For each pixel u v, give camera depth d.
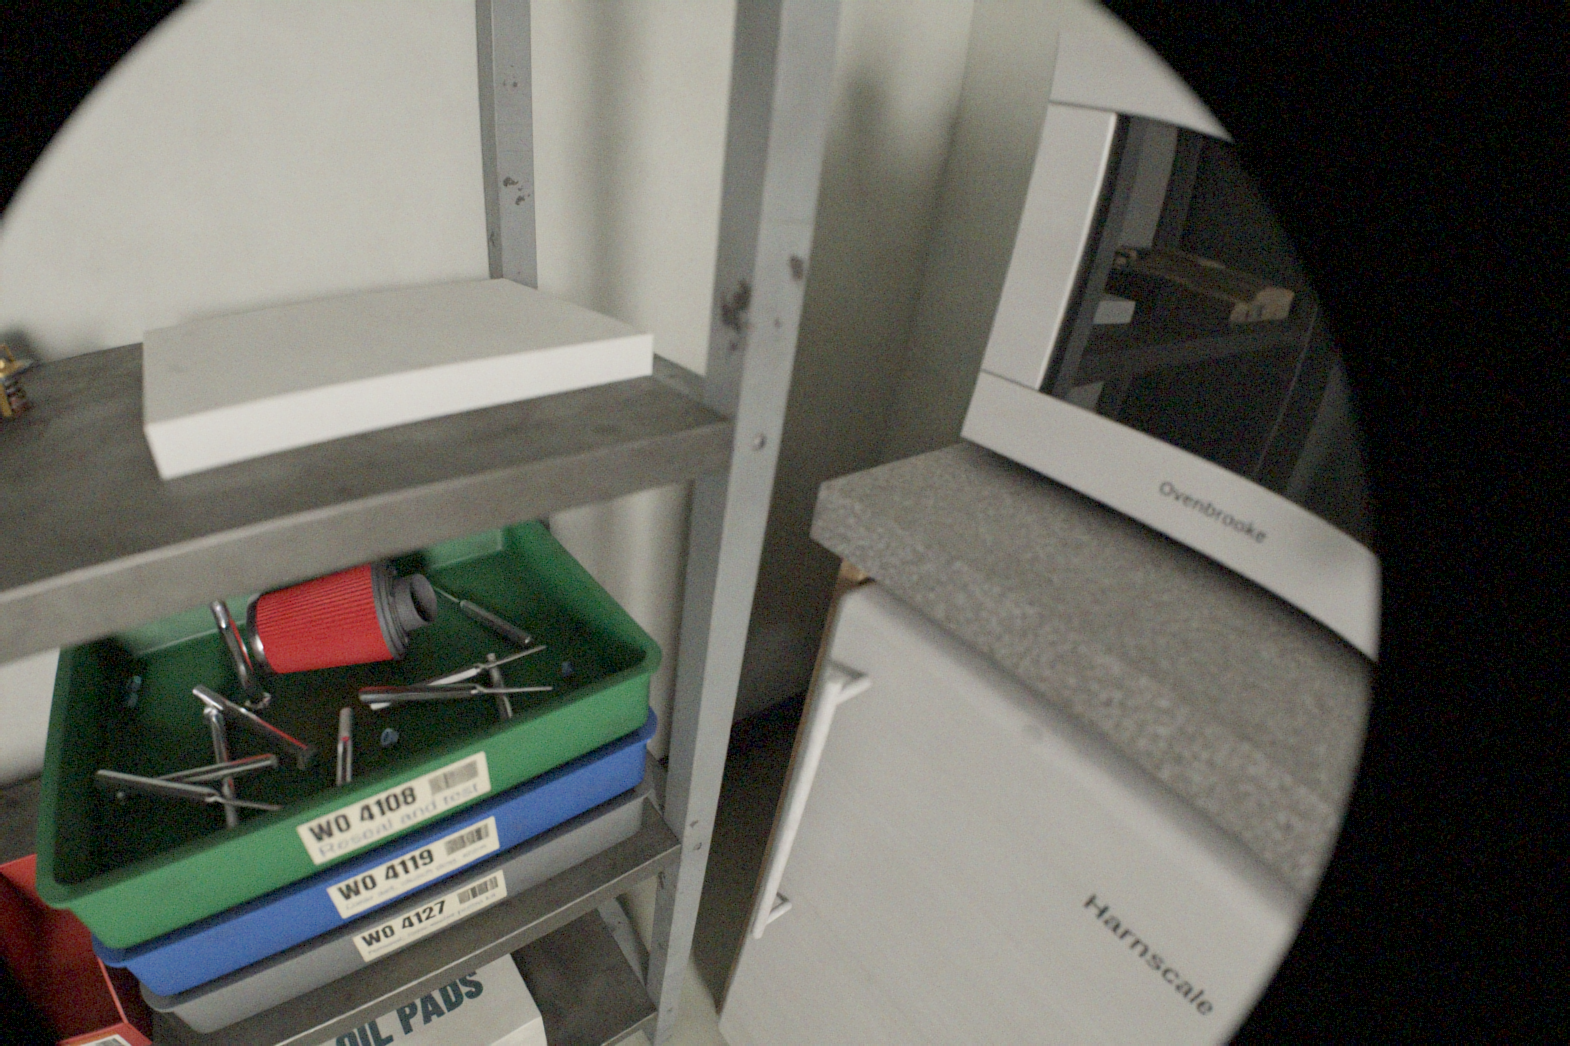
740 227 0.304
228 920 0.364
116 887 0.305
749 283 0.310
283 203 0.488
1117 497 0.361
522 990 0.713
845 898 0.530
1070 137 0.318
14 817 0.544
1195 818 0.288
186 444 0.274
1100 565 0.338
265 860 0.364
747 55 0.265
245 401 0.285
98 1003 0.419
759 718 1.347
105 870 0.373
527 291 0.492
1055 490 0.414
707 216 0.699
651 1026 0.869
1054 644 0.298
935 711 0.393
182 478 0.275
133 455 0.294
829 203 0.774
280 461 0.290
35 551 0.223
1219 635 0.290
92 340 0.459
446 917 0.494
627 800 0.536
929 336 0.954
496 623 0.584
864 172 0.776
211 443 0.280
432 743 0.484
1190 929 0.276
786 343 0.337
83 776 0.395
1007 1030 0.402
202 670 0.534
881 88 0.722
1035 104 0.709
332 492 0.266
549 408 0.354
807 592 1.202
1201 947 0.272
